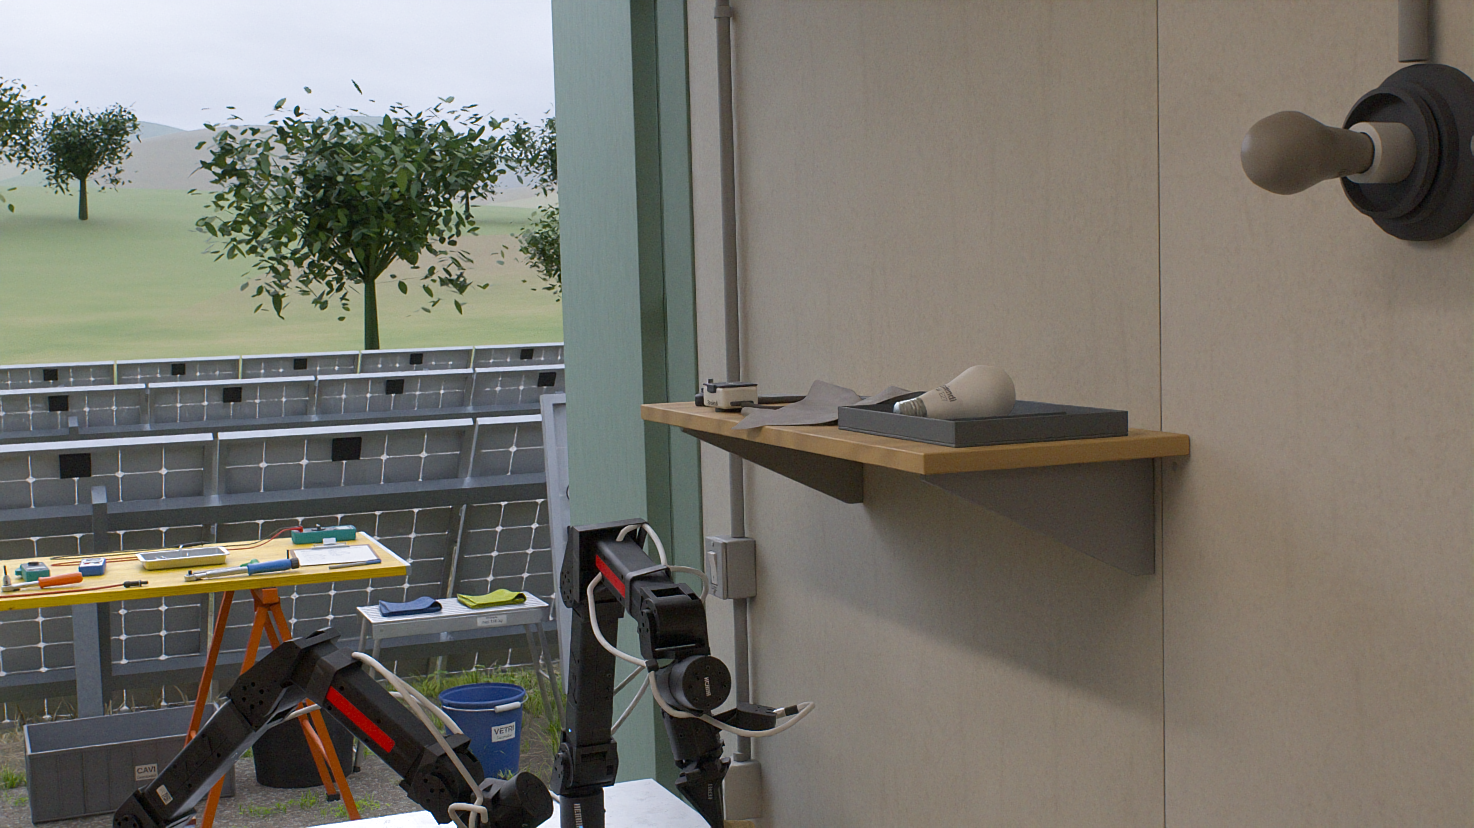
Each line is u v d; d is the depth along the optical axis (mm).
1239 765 1493
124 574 4840
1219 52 1464
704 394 1963
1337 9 1330
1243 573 1473
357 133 48187
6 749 6154
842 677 2234
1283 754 1439
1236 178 1452
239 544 5354
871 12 2052
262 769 5687
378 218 46193
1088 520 1560
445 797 2004
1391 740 1321
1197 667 1540
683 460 2724
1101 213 1637
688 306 2664
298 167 47226
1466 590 1243
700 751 2069
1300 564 1406
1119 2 1592
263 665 2068
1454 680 1258
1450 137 1197
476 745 5640
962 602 1929
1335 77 1337
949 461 1443
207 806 4710
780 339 2357
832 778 2280
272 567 4770
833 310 2196
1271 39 1402
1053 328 1726
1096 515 1563
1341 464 1355
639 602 2123
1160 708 1595
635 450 2923
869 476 2128
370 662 1989
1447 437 1251
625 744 3214
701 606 2089
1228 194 1463
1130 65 1581
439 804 2007
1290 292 1398
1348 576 1355
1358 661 1350
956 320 1906
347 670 2074
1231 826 1508
